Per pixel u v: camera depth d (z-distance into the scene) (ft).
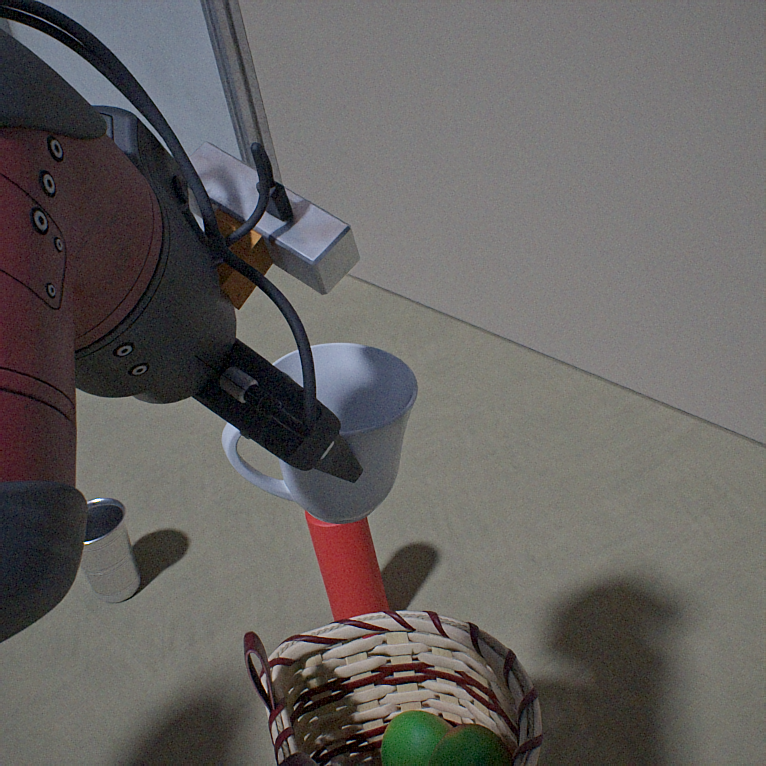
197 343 1.493
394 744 2.749
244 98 5.704
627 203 4.171
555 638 3.613
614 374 4.683
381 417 2.265
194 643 3.880
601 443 4.393
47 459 1.010
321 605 3.924
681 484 4.114
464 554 4.010
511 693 2.591
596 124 4.104
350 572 3.552
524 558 3.940
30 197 1.086
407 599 3.875
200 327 1.484
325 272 1.614
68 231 1.150
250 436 1.641
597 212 4.312
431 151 4.914
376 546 4.128
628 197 4.153
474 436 4.575
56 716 3.713
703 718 3.264
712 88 3.647
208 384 1.620
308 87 5.404
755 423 4.201
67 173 1.163
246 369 1.622
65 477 1.035
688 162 3.863
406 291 5.590
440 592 3.874
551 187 4.442
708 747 3.181
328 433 1.687
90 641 3.979
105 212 1.243
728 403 4.259
